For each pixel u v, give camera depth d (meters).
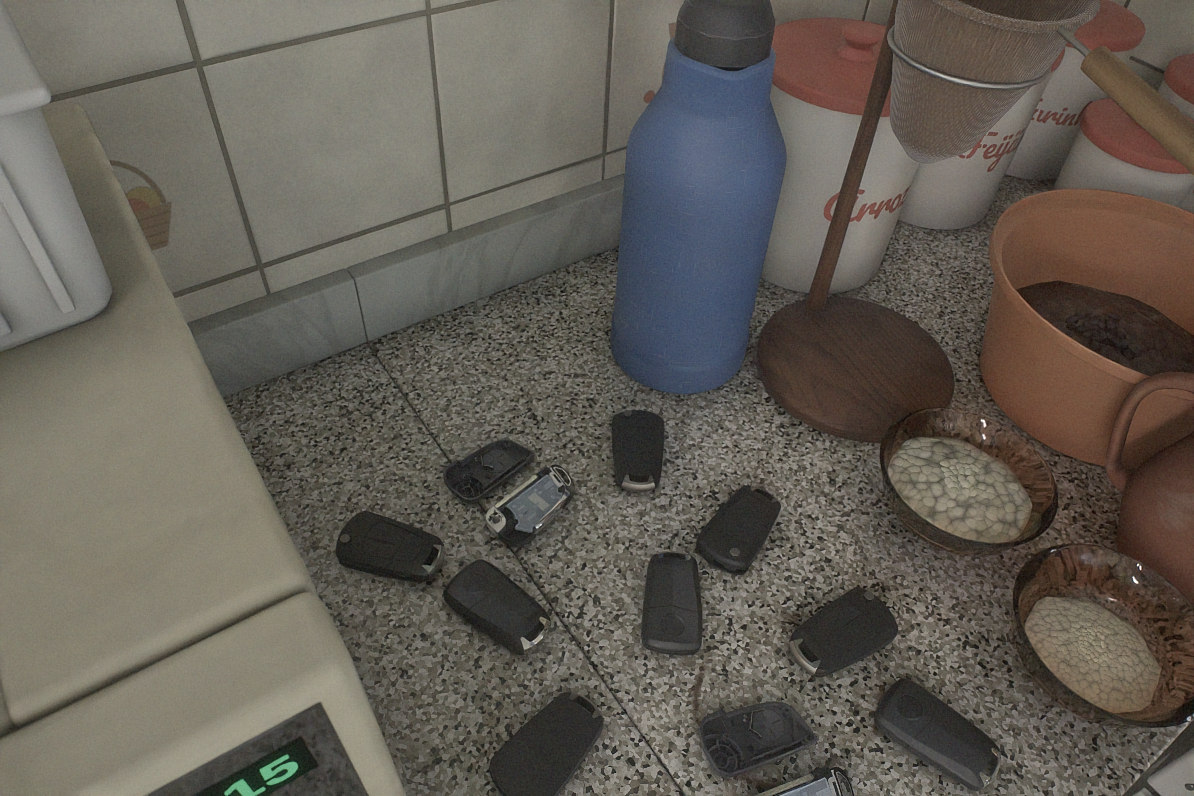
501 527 0.583
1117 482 0.582
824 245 0.706
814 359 0.705
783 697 0.516
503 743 0.490
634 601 0.559
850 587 0.572
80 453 0.269
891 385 0.687
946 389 0.686
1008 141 0.801
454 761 0.482
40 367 0.295
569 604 0.556
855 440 0.661
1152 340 0.680
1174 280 0.709
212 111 0.542
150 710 0.213
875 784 0.481
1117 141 0.737
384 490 0.614
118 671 0.222
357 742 0.255
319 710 0.228
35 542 0.245
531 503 0.603
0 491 0.257
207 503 0.258
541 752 0.471
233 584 0.239
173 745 0.208
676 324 0.636
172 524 0.252
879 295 0.793
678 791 0.476
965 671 0.532
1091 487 0.640
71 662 0.220
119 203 0.367
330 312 0.677
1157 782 0.595
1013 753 0.496
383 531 0.572
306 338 0.680
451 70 0.621
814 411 0.664
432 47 0.602
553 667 0.525
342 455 0.635
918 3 0.472
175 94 0.520
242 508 0.257
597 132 0.743
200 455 0.270
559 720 0.486
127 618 0.230
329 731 0.239
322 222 0.642
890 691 0.508
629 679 0.521
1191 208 0.847
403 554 0.560
